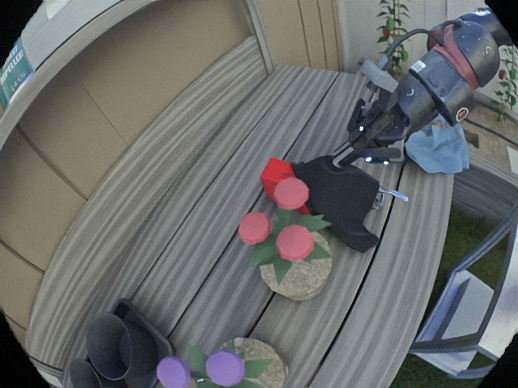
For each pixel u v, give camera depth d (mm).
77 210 405
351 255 368
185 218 491
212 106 579
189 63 534
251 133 580
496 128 905
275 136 555
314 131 535
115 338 345
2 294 212
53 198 350
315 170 365
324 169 358
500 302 317
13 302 247
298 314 337
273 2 691
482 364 571
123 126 450
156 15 402
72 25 248
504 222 509
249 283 383
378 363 263
